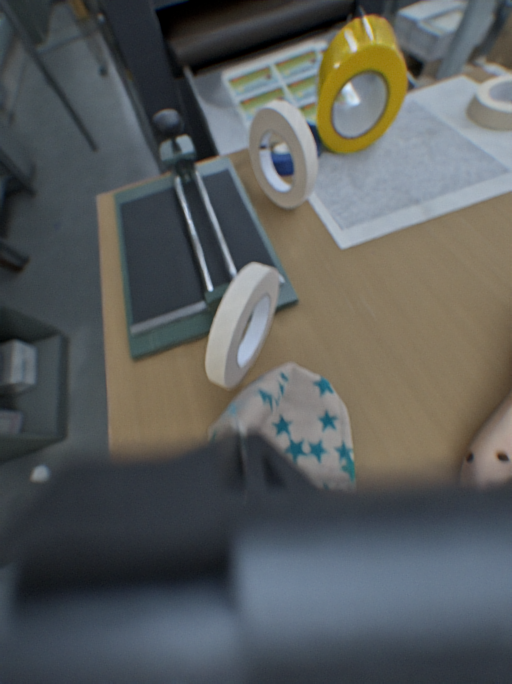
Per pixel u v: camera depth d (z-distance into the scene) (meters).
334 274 0.337
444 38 1.909
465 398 0.253
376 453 0.242
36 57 1.818
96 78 3.136
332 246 0.358
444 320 0.290
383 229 0.357
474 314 0.288
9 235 1.995
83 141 2.493
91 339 1.463
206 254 0.357
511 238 0.324
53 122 2.764
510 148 0.392
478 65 1.900
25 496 1.141
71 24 4.279
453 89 0.478
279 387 0.188
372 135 0.411
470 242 0.330
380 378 0.272
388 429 0.250
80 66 3.385
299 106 0.708
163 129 0.342
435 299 0.302
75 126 2.654
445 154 0.406
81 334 1.487
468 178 0.377
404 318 0.297
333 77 0.352
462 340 0.277
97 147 2.394
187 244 0.371
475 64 1.916
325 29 0.815
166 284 0.343
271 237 0.381
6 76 3.179
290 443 0.255
